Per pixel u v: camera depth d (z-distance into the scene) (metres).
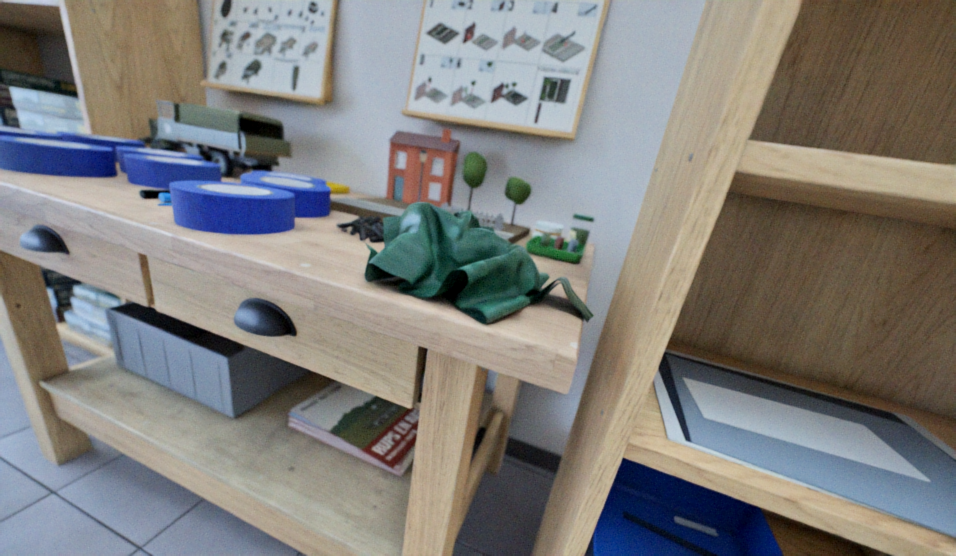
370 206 0.703
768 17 0.202
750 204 0.467
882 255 0.438
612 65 0.755
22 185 0.484
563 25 0.742
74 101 0.931
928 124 0.394
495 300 0.328
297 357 0.465
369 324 0.337
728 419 0.358
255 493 0.625
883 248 0.436
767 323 0.499
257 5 0.957
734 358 0.526
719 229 0.487
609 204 0.833
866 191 0.215
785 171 0.222
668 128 0.449
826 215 0.445
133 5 0.901
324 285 0.342
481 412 0.935
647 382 0.285
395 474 0.710
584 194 0.845
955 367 0.445
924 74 0.384
